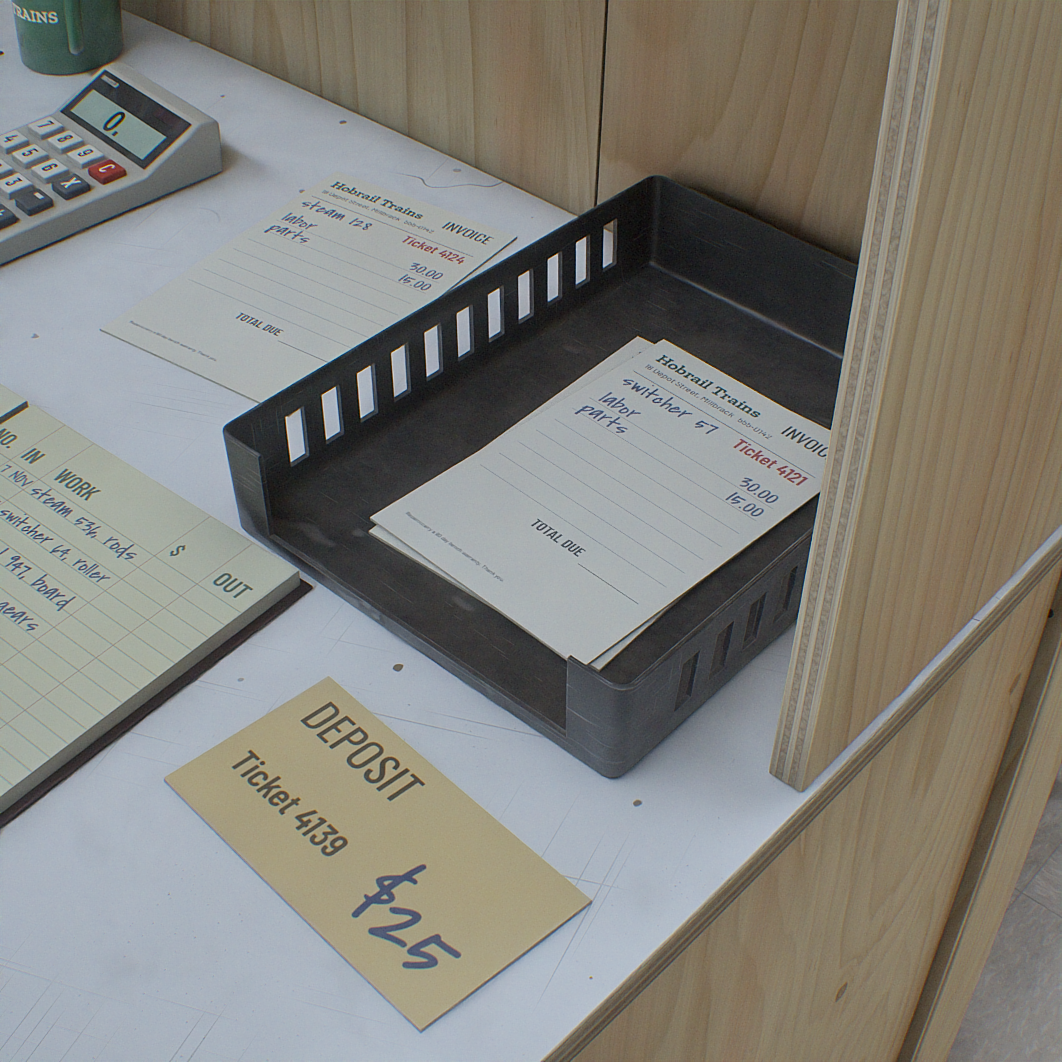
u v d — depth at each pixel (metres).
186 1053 0.621
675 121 0.976
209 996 0.641
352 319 0.973
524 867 0.690
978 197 0.572
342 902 0.674
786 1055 0.976
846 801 0.812
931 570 0.719
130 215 1.058
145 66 1.214
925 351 0.598
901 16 0.503
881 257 0.555
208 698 0.757
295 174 1.098
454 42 1.066
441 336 0.897
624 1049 0.732
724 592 0.811
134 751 0.732
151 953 0.654
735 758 0.739
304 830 0.700
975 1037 1.493
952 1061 1.474
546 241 0.932
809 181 0.932
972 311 0.616
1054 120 0.596
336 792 0.716
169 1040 0.625
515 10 1.016
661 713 0.723
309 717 0.747
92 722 0.728
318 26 1.147
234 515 0.848
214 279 1.002
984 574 0.786
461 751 0.738
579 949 0.663
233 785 0.717
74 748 0.722
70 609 0.779
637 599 0.801
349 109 1.169
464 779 0.727
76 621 0.773
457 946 0.660
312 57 1.168
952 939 1.166
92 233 1.042
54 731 0.723
